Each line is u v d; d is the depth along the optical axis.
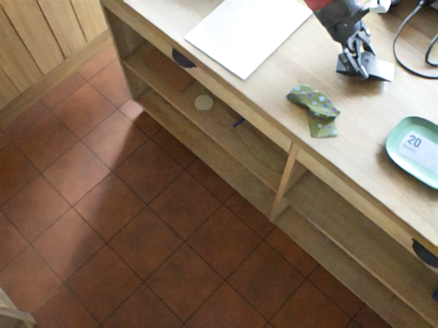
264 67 1.146
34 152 2.084
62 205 1.973
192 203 1.971
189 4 1.238
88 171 2.040
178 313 1.779
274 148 1.619
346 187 1.150
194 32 1.188
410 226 0.971
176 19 1.216
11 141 2.110
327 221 1.504
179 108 1.694
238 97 1.147
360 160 1.035
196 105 1.676
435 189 1.003
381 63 1.110
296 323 1.758
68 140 2.108
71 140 2.107
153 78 1.752
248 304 1.790
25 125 2.145
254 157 1.605
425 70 1.137
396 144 1.044
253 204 1.857
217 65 1.150
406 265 1.439
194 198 1.980
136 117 2.155
